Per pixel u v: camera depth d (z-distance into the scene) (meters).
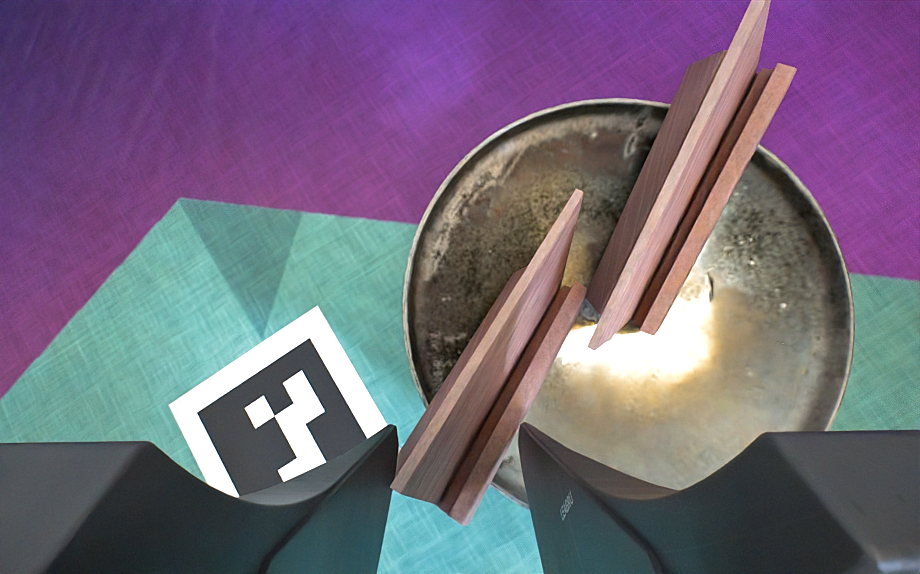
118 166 0.221
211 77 0.220
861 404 0.169
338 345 0.197
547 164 0.179
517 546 0.179
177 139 0.219
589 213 0.184
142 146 0.221
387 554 0.185
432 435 0.091
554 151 0.177
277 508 0.056
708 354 0.171
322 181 0.207
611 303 0.118
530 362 0.154
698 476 0.157
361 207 0.203
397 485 0.086
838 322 0.148
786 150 0.182
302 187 0.208
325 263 0.202
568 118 0.170
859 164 0.178
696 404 0.168
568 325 0.157
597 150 0.176
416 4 0.210
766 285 0.165
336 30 0.214
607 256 0.172
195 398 0.203
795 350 0.157
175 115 0.220
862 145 0.178
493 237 0.184
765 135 0.184
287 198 0.208
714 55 0.135
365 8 0.213
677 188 0.110
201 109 0.219
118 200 0.219
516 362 0.154
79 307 0.216
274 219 0.208
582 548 0.078
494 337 0.102
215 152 0.215
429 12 0.209
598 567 0.070
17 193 0.227
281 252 0.205
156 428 0.204
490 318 0.167
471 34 0.205
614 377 0.179
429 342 0.172
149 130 0.221
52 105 0.230
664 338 0.178
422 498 0.107
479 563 0.180
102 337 0.212
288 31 0.217
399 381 0.192
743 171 0.149
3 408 0.215
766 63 0.187
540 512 0.111
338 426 0.193
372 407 0.192
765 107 0.131
